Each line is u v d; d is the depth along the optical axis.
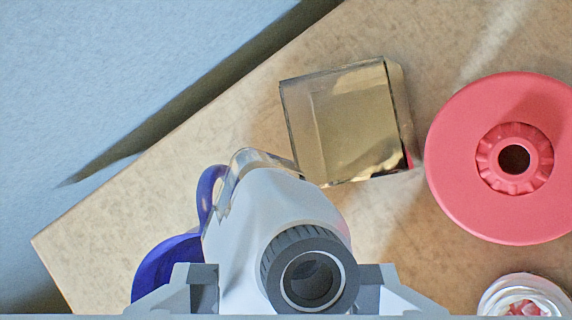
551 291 0.520
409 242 0.588
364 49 0.595
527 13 0.560
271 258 0.229
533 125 0.482
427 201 0.583
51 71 0.478
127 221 0.657
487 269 0.572
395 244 0.591
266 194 0.260
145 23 0.497
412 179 0.586
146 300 0.230
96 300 0.667
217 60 0.653
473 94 0.492
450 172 0.498
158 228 0.649
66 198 0.764
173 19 0.518
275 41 0.703
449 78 0.577
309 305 0.233
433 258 0.583
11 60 0.434
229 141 0.629
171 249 0.569
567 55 0.553
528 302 0.524
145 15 0.486
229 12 0.568
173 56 0.582
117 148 0.713
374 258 0.596
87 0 0.424
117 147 0.710
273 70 0.616
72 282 0.674
